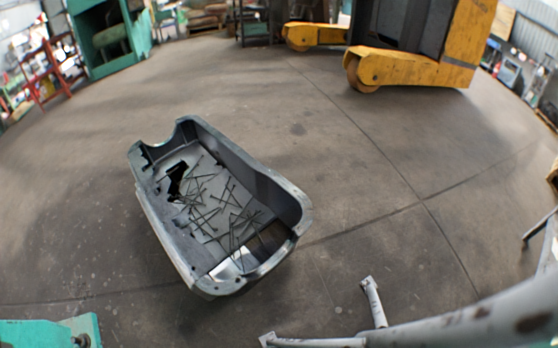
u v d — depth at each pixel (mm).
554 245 292
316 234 613
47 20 2708
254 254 528
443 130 993
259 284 526
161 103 1126
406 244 584
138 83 1417
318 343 314
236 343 433
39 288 431
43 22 2444
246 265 510
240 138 878
